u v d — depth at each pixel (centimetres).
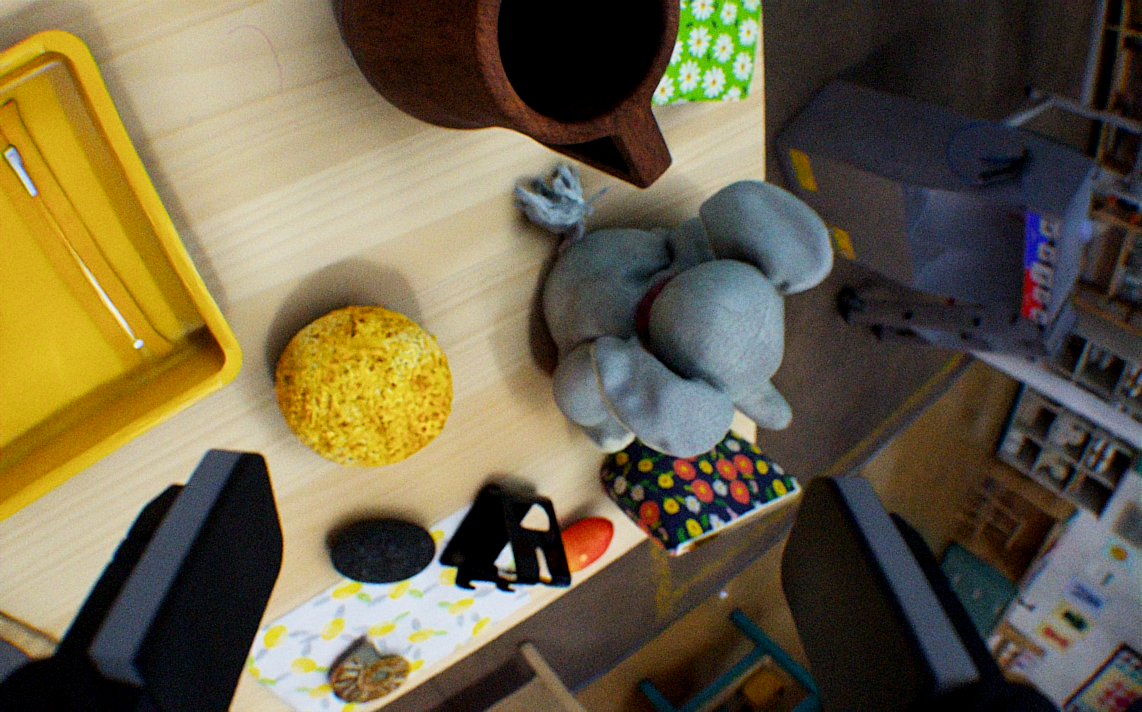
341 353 38.4
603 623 256.1
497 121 27.4
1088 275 450.3
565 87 33.1
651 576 259.7
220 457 7.9
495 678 230.5
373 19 28.4
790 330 234.5
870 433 331.6
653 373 40.2
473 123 32.2
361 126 39.3
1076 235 140.1
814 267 42.4
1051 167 133.8
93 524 39.4
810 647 8.4
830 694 7.6
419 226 44.9
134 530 7.1
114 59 29.0
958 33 218.0
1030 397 506.0
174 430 40.6
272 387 43.8
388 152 41.1
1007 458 554.4
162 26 29.7
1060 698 632.9
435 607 64.4
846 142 169.4
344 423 38.6
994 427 529.0
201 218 36.0
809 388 264.2
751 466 70.0
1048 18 263.8
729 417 40.1
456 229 46.8
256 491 8.2
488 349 53.5
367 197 41.7
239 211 37.2
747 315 40.8
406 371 39.9
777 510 303.0
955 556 634.6
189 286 33.2
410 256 45.6
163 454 40.8
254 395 43.2
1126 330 433.7
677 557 264.8
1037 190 133.0
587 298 48.5
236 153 35.5
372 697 63.4
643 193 55.3
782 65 171.4
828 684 7.7
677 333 41.7
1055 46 281.6
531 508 65.9
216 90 33.1
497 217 48.3
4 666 35.3
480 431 57.1
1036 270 145.5
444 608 65.3
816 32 173.1
